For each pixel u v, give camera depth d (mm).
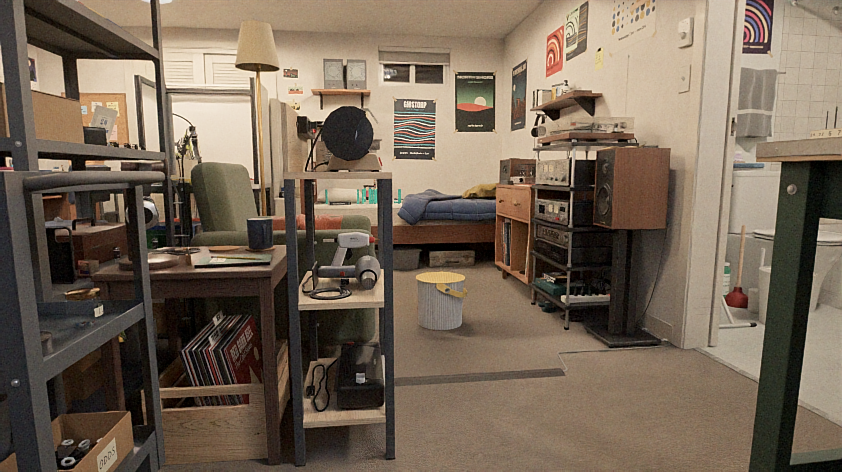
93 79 4187
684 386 1728
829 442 1352
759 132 2963
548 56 3548
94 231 1487
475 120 4696
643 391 1691
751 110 2962
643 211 2055
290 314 1198
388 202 1193
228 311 1693
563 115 3312
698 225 2027
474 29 4331
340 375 1384
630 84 2479
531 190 2789
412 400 1631
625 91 2528
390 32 4422
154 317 1955
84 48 1670
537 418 1507
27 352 660
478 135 4722
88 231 1488
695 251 2042
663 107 2211
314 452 1322
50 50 1615
